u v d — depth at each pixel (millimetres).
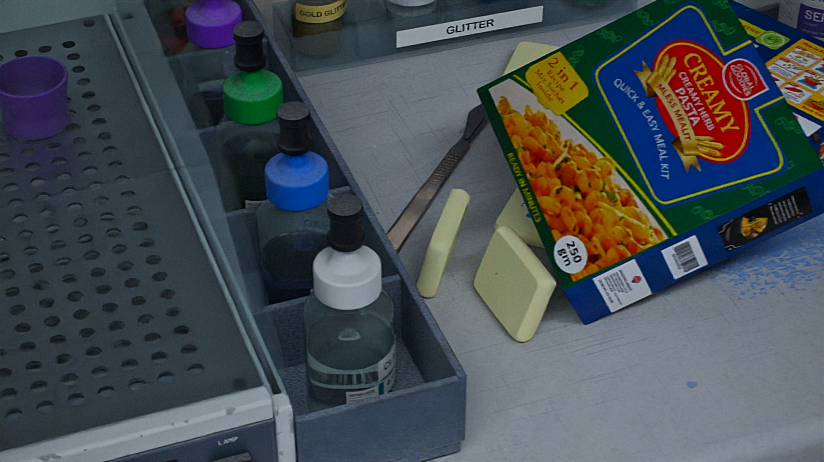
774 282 827
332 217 677
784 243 852
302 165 744
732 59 804
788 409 761
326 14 955
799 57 893
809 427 754
